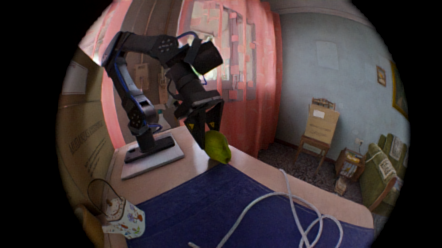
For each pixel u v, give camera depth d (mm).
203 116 185
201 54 168
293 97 1399
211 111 253
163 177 186
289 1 432
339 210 83
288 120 1586
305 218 99
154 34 322
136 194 125
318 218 84
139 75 369
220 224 109
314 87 1097
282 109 1606
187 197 148
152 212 103
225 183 184
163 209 115
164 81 527
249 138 1253
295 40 961
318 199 126
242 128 927
